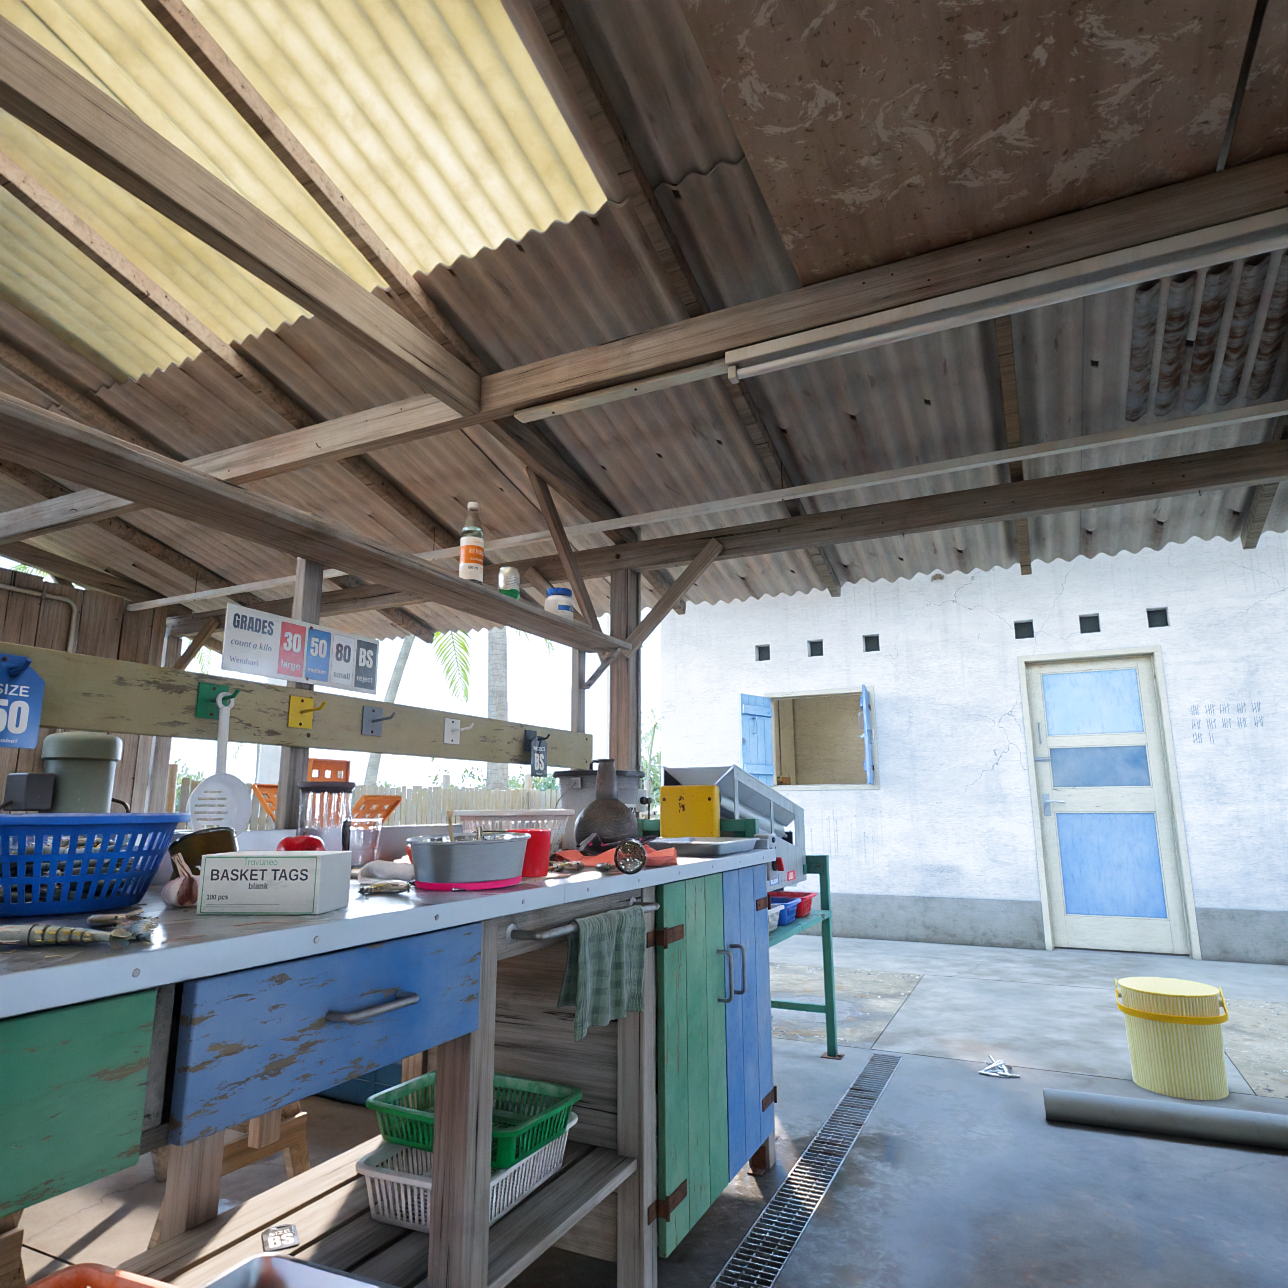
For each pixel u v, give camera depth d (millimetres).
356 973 955
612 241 2106
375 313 2081
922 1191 2086
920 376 2404
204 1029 781
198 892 981
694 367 2189
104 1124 693
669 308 2279
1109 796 5644
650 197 1930
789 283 2166
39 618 3833
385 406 2642
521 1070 1743
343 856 1041
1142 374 2308
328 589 4174
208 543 3843
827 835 6328
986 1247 1820
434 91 1828
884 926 6020
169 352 2680
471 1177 1129
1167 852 5442
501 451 2988
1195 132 1603
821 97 1541
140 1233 1899
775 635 6802
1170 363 2256
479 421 2510
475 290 2305
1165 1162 2247
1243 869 5165
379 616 4396
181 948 755
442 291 2312
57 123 1414
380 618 4464
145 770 4223
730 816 2828
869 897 6101
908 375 2424
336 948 917
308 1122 2567
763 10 1382
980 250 1871
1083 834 5681
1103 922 5529
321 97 1856
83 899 995
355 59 1789
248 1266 1156
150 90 1879
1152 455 2629
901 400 2497
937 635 6234
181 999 817
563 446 2903
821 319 2015
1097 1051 3263
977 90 1521
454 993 1105
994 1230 1892
